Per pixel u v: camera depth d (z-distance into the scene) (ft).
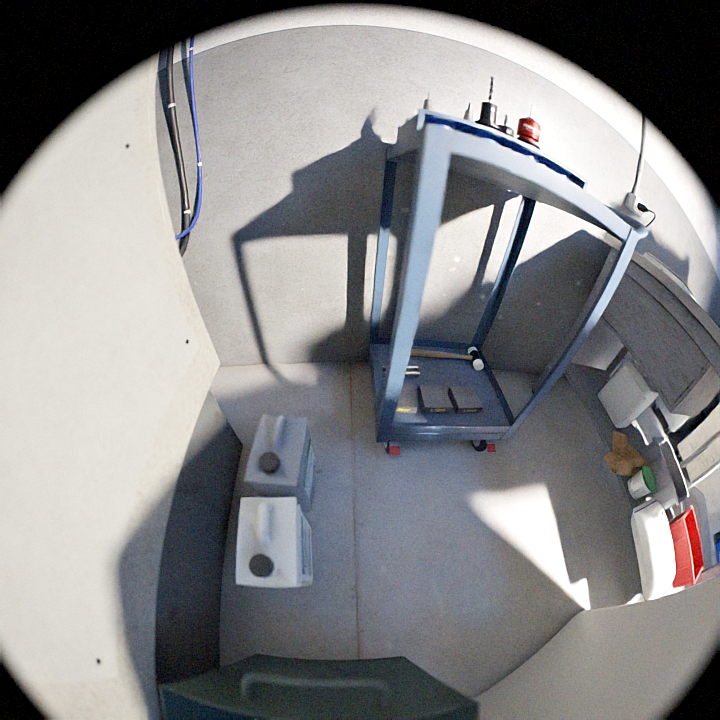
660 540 1.126
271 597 1.911
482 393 2.674
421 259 1.028
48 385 0.415
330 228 2.069
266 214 1.862
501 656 1.541
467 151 0.554
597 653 0.820
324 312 2.944
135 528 0.876
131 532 0.841
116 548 0.707
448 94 0.730
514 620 1.750
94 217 0.378
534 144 0.628
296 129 1.132
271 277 2.486
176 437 1.317
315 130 1.164
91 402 0.646
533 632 1.636
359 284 2.642
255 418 3.036
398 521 2.392
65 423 0.509
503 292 2.312
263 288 2.592
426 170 0.659
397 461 2.776
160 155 0.944
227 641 1.602
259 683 0.801
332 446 2.855
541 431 3.101
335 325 3.116
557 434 3.084
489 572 2.072
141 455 0.977
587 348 3.191
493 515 2.421
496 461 2.807
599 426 2.295
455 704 0.539
